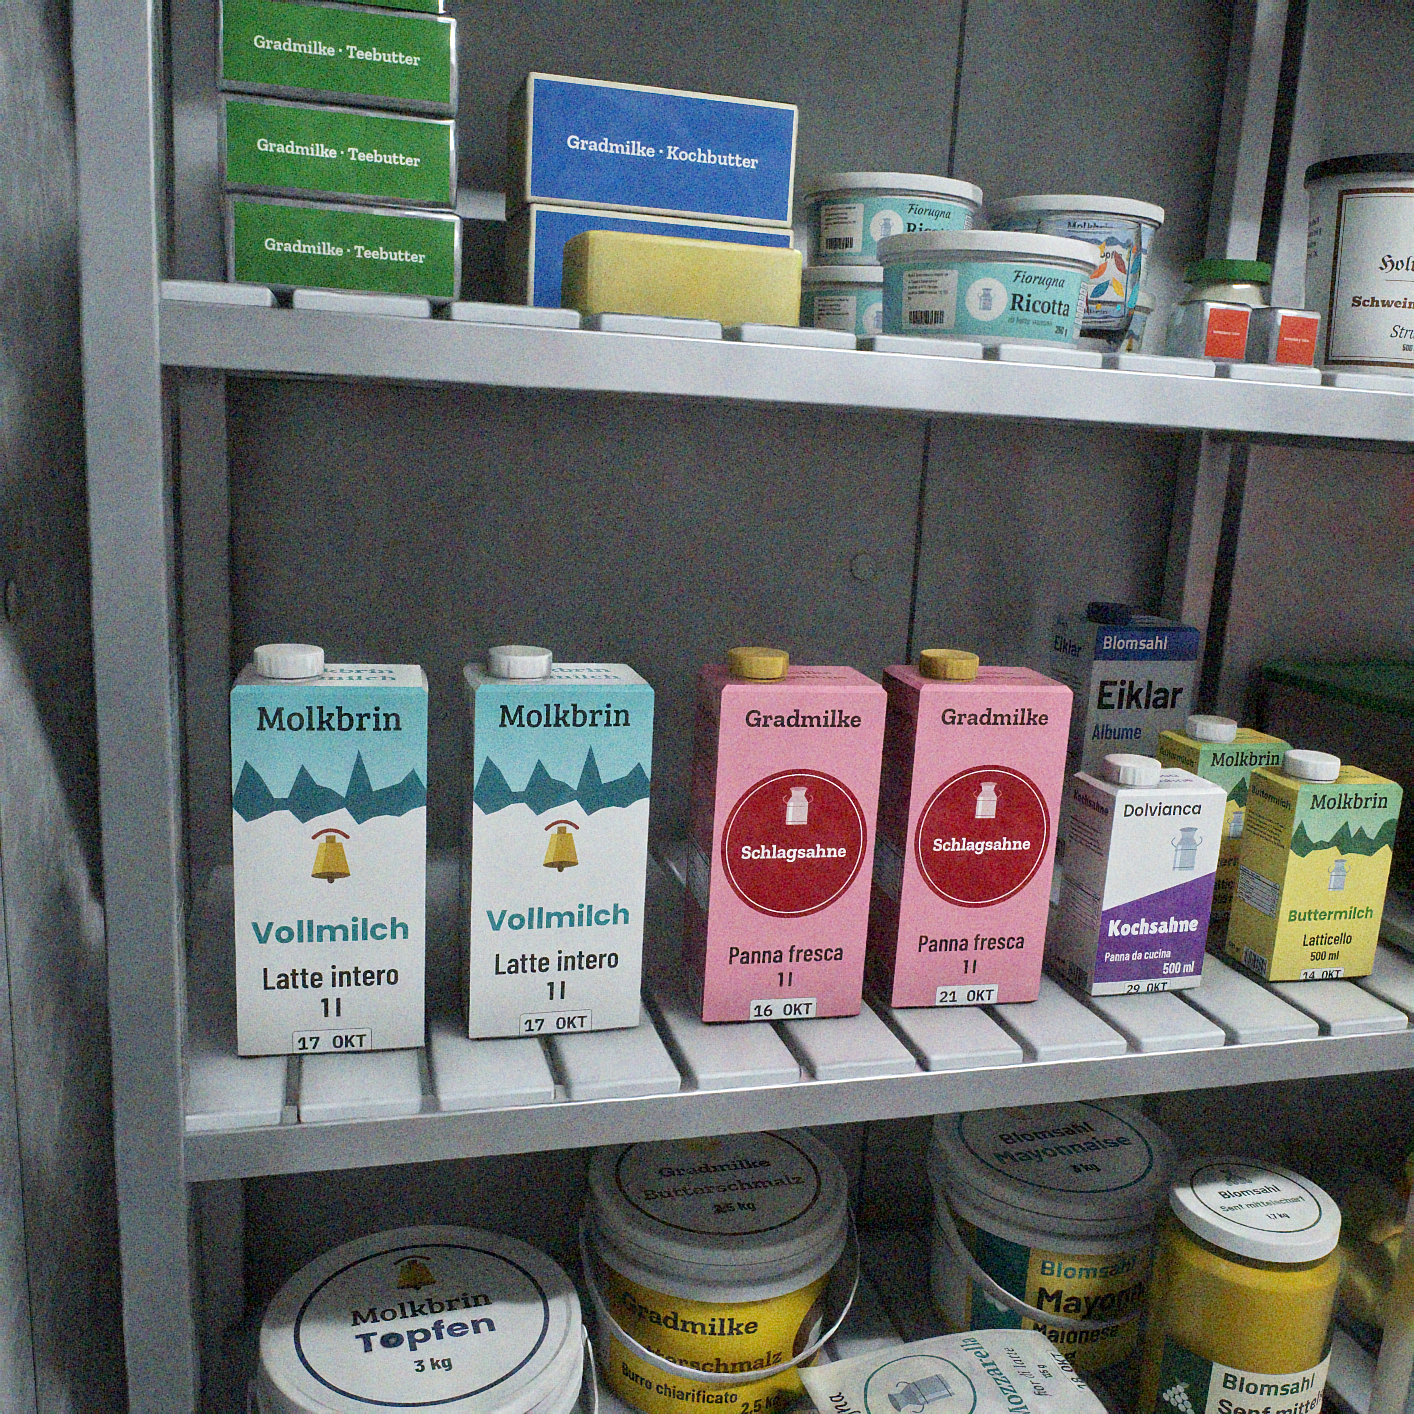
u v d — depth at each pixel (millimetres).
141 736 560
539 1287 833
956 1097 712
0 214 649
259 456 922
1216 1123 1280
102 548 540
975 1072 711
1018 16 996
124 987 581
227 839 922
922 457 1052
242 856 635
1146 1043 740
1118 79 1028
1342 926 825
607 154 765
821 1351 1010
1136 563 1124
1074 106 1023
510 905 678
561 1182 1106
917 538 1065
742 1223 912
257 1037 656
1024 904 758
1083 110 1026
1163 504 1118
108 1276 949
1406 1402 857
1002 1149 1025
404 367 558
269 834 635
